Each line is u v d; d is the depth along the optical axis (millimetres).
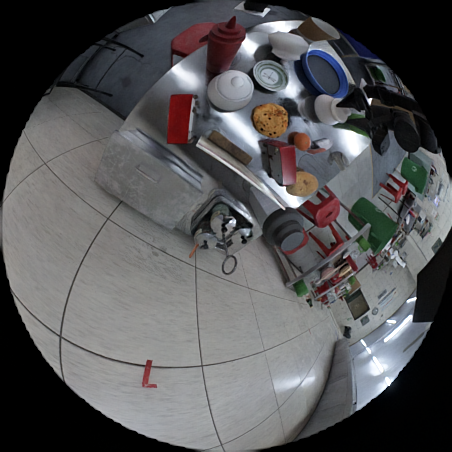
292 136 312
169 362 168
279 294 852
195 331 273
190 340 244
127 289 218
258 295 628
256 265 854
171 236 434
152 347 172
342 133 296
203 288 399
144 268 286
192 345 237
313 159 362
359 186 1371
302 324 829
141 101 196
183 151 308
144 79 469
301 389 270
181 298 315
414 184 853
